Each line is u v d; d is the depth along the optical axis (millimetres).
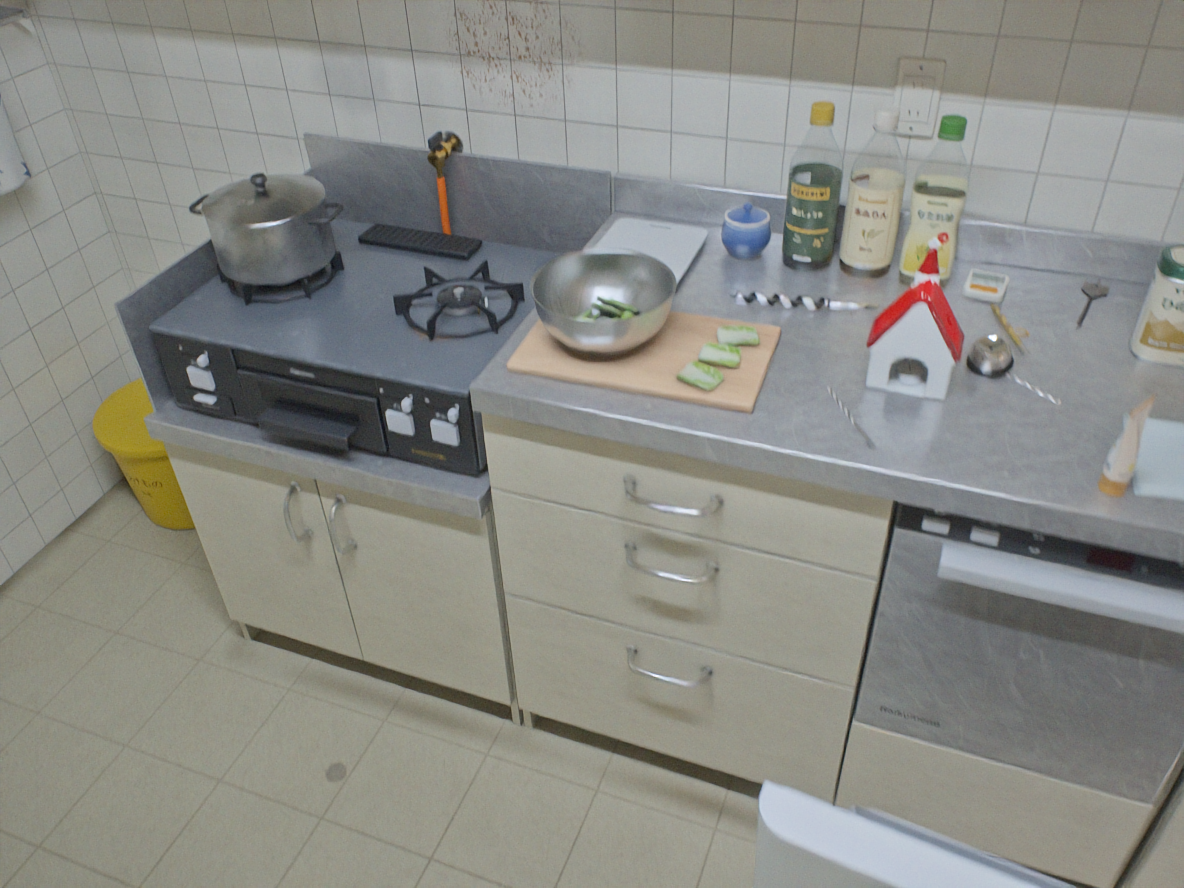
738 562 1467
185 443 1766
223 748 1975
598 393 1408
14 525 2352
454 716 2015
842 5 1529
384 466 1646
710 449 1333
